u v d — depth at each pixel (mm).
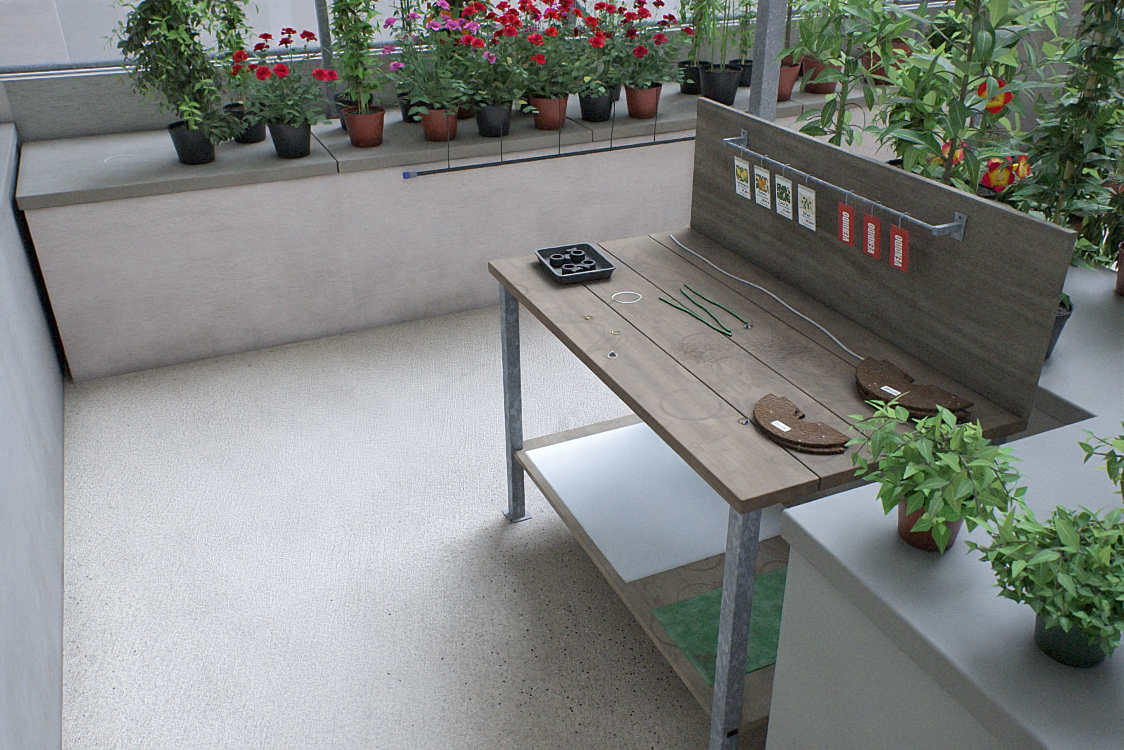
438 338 3942
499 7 3701
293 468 3103
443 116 3839
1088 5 1773
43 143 3874
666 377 1942
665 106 4429
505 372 2633
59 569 2600
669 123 4188
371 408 3440
